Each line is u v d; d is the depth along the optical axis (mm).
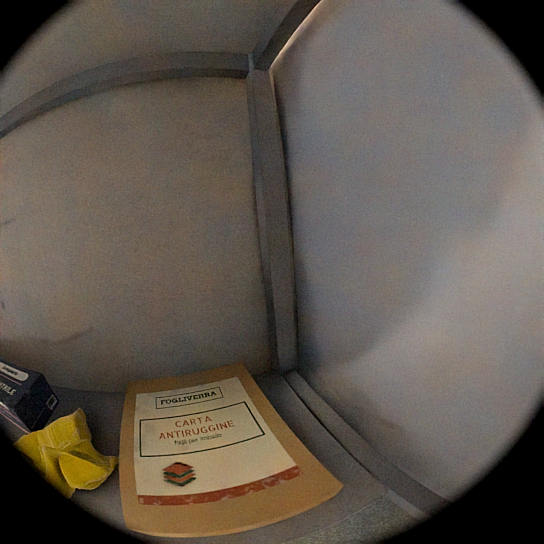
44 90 127
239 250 362
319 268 320
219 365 364
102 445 113
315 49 203
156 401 198
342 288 270
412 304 162
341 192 247
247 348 381
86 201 257
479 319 90
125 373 295
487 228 84
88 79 176
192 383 248
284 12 142
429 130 113
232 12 156
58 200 231
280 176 322
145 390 216
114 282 288
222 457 122
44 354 214
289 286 343
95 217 267
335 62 182
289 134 341
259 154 308
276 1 134
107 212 275
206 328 351
